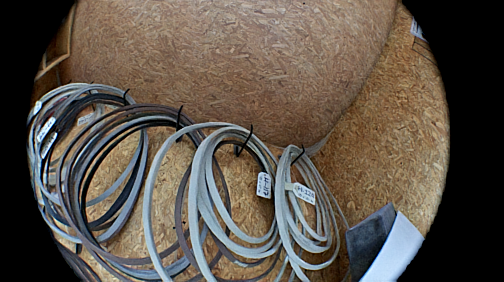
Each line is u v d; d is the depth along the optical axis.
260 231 0.332
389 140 0.268
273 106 0.516
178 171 0.380
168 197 0.310
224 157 0.493
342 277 0.194
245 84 0.452
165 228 0.247
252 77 0.434
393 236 0.058
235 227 0.190
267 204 0.412
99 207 0.179
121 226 0.174
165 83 0.428
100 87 0.251
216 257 0.184
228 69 0.412
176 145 0.444
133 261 0.086
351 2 0.165
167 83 0.429
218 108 0.519
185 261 0.161
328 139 0.604
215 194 0.204
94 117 0.260
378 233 0.097
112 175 0.261
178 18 0.271
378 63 0.300
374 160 0.324
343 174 0.461
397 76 0.209
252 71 0.418
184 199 0.327
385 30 0.172
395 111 0.243
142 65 0.362
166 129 0.474
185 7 0.248
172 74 0.407
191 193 0.152
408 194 0.130
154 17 0.248
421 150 0.112
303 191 0.319
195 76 0.422
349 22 0.234
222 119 0.556
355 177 0.395
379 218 0.112
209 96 0.481
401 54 0.150
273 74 0.424
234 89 0.465
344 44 0.306
